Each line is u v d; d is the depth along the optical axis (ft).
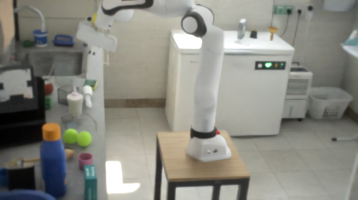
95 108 7.387
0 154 5.890
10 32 4.652
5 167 5.327
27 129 6.467
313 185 11.104
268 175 11.368
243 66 12.147
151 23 13.488
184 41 12.071
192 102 12.293
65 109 7.267
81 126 6.774
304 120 14.557
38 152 6.006
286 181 11.178
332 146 13.060
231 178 6.672
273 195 10.585
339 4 13.940
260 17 14.070
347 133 13.920
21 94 6.093
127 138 12.575
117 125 13.249
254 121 12.918
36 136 6.302
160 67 14.110
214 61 6.444
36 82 6.166
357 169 9.097
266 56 12.157
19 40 11.395
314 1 14.198
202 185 6.633
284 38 14.517
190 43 11.940
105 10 6.584
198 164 6.884
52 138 4.950
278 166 11.807
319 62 15.119
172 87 12.694
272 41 12.743
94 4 10.448
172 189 6.555
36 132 6.407
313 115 14.675
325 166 11.989
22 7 8.630
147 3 6.415
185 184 6.570
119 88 14.133
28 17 10.287
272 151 12.520
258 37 13.028
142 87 14.267
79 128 6.711
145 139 12.600
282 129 13.834
